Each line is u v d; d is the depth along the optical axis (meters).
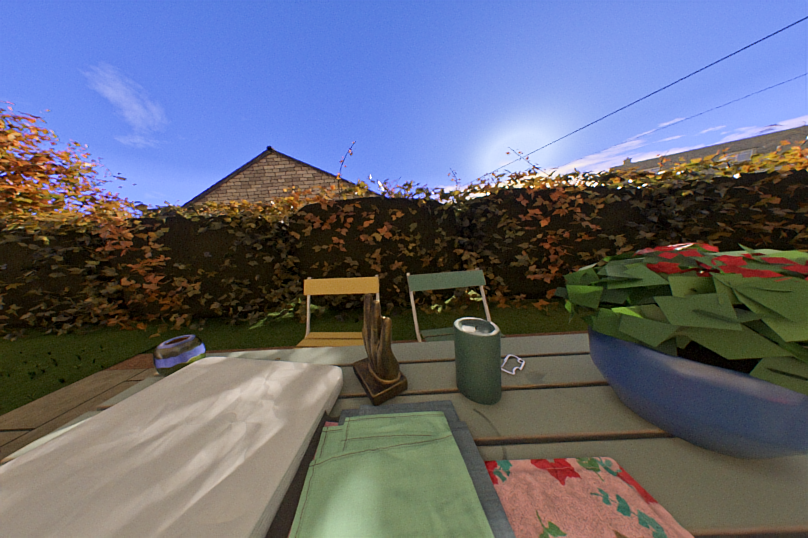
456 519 0.155
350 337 0.884
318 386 0.298
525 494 0.176
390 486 0.178
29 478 0.194
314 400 0.271
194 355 0.394
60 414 0.957
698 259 0.188
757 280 0.157
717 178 1.809
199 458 0.203
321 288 0.974
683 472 0.187
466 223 1.735
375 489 0.177
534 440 0.230
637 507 0.164
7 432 0.872
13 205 5.422
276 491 0.176
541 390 0.295
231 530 0.149
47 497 0.178
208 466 0.195
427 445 0.213
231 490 0.174
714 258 0.183
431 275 0.945
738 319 0.149
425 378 0.336
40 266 1.859
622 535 0.149
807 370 0.139
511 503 0.171
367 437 0.229
